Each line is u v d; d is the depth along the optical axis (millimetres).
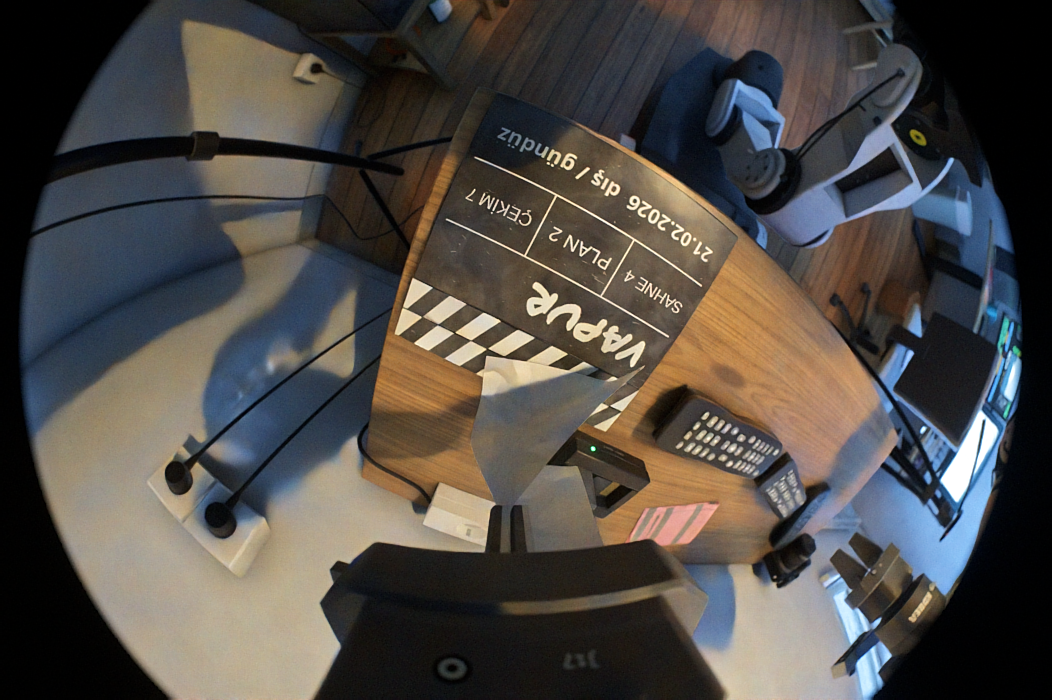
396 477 331
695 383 254
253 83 350
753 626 287
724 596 365
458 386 275
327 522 284
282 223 789
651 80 696
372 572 59
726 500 329
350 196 940
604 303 224
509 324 238
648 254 205
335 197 942
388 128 831
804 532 401
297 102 541
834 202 248
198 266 488
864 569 94
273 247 798
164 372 260
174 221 346
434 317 240
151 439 177
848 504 795
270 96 434
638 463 285
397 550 71
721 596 365
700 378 252
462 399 280
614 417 266
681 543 379
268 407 369
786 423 268
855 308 897
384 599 51
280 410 380
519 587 60
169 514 137
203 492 176
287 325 549
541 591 58
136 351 228
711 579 405
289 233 852
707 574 417
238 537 171
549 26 641
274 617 143
